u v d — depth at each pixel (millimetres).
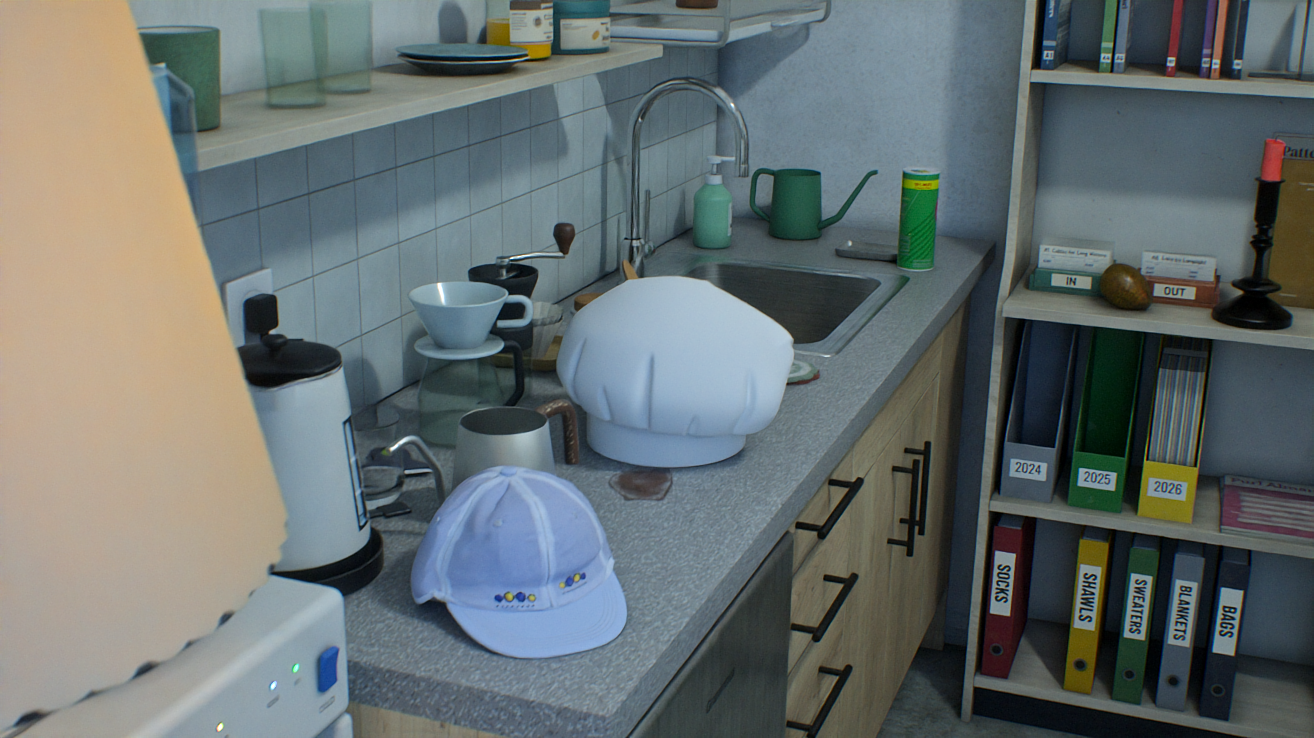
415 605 1415
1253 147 2767
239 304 1658
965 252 2879
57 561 513
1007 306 2660
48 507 511
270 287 1709
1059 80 2629
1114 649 3046
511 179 2269
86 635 520
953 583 3235
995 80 2916
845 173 3076
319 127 1425
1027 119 2682
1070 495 2795
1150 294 2626
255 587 601
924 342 2366
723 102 2428
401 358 2025
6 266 499
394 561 1508
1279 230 2652
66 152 522
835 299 2701
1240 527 2682
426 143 2018
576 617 1366
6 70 502
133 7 1470
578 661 1316
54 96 518
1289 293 2675
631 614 1404
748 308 1786
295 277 1769
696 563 1514
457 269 2143
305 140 1406
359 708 1323
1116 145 2855
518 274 2003
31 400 506
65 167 522
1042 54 2639
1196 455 2934
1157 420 2709
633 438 1763
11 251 500
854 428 1962
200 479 571
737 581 1532
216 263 1626
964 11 2902
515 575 1364
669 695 1377
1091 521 2762
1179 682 2796
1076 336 2896
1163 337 2866
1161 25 2768
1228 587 2711
